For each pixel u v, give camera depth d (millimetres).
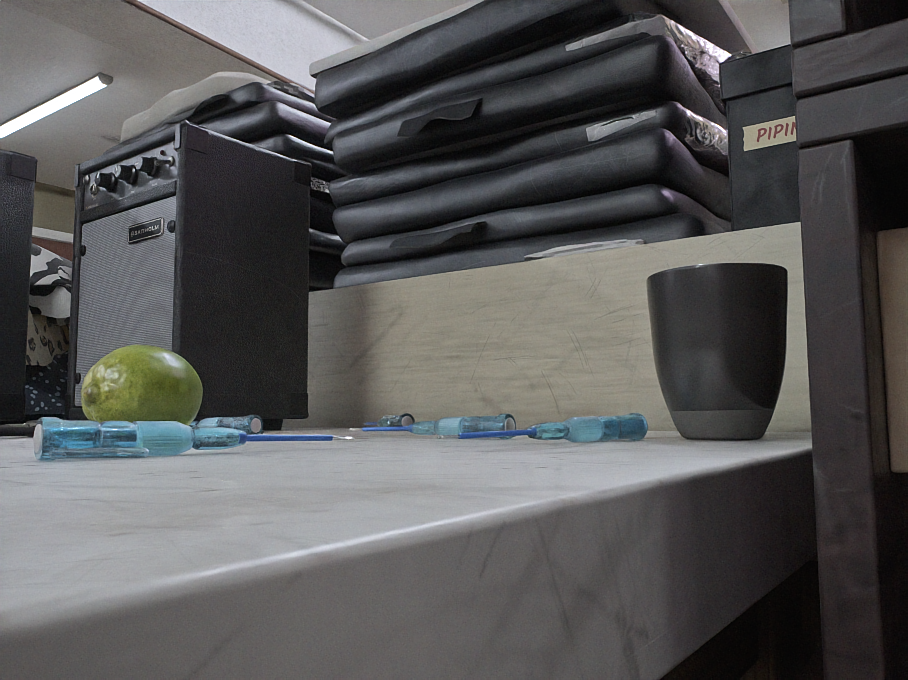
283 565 91
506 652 129
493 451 326
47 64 3423
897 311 183
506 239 882
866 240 173
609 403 691
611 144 789
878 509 162
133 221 719
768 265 421
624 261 692
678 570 197
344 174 1253
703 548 214
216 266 690
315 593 94
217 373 684
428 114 909
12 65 3431
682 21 944
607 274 702
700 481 216
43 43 3229
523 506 139
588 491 163
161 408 409
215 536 105
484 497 151
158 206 694
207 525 115
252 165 731
